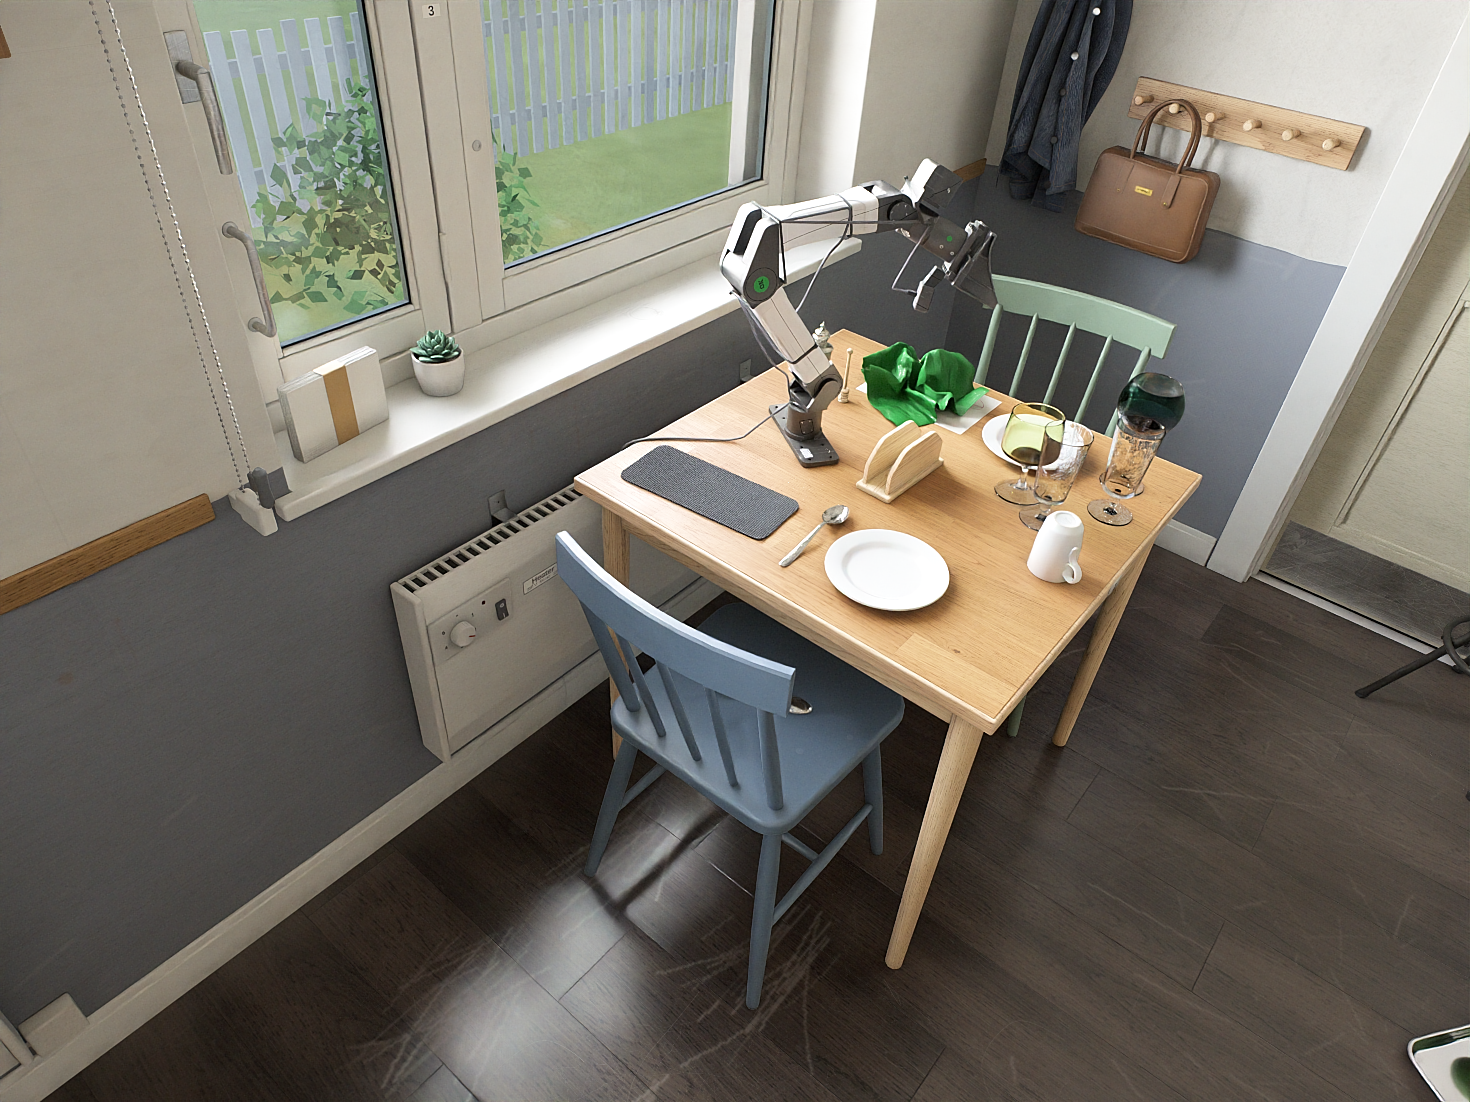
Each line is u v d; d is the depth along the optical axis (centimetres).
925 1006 175.1
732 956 180.0
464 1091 159.3
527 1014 169.5
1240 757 225.0
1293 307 235.1
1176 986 181.1
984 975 180.3
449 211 159.7
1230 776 220.5
